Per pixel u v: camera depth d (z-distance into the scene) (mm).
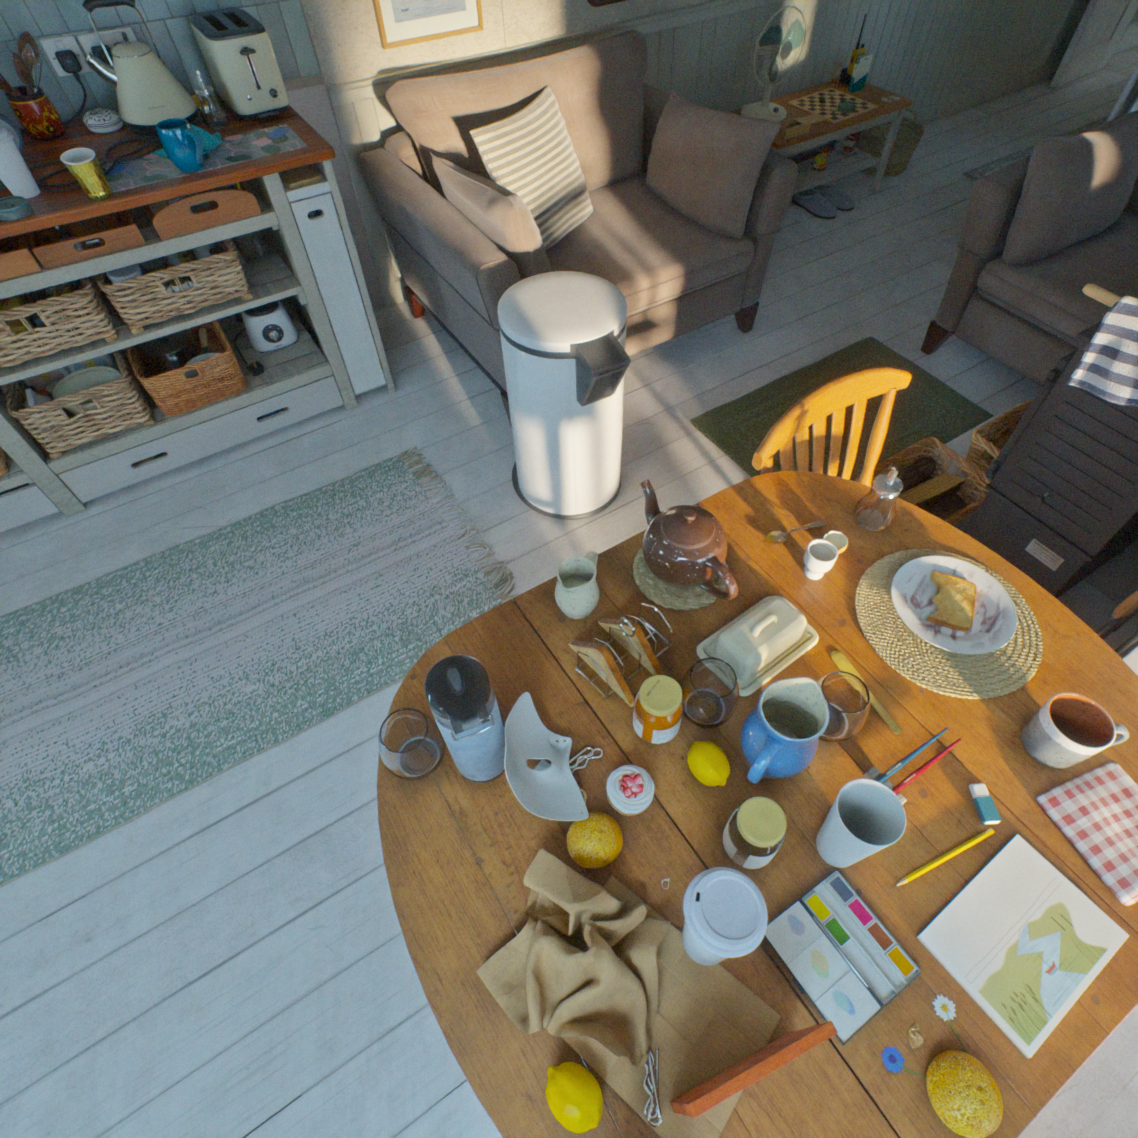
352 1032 1441
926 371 2751
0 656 2004
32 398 2113
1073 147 2188
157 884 1624
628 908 892
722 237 2550
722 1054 807
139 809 1725
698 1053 808
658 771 1021
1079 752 955
